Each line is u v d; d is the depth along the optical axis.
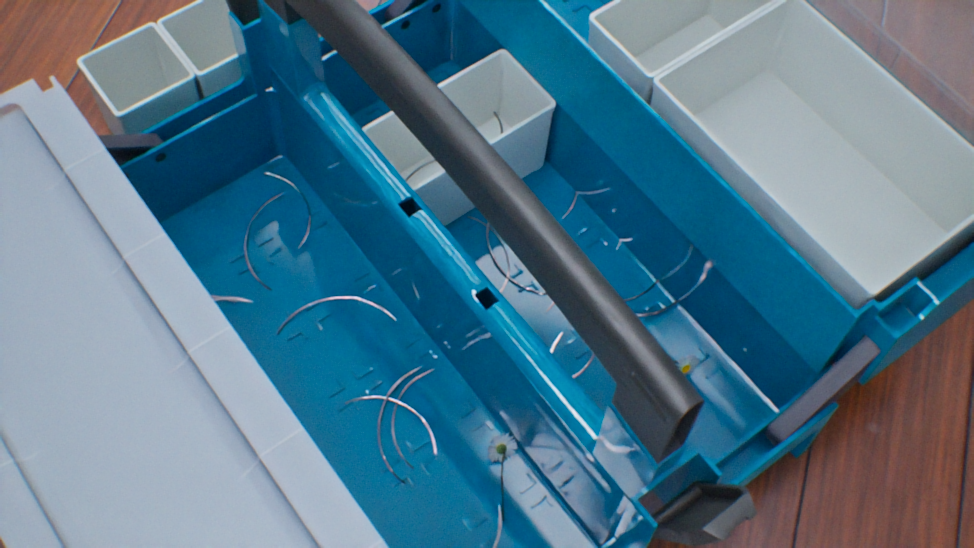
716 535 0.513
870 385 0.732
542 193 0.796
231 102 0.755
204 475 0.534
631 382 0.511
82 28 0.862
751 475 0.628
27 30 0.859
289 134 0.769
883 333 0.604
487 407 0.712
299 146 0.764
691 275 0.722
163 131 0.733
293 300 0.748
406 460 0.696
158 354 0.564
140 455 0.538
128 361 0.562
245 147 0.774
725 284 0.692
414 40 0.807
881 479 0.701
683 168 0.659
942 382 0.735
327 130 0.700
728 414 0.717
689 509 0.567
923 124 0.667
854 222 0.699
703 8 0.771
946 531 0.686
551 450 0.652
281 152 0.802
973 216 0.624
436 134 0.551
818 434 0.715
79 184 0.603
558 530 0.677
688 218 0.683
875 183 0.714
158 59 0.802
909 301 0.619
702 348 0.738
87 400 0.551
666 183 0.683
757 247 0.637
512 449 0.701
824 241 0.692
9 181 0.612
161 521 0.523
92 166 0.609
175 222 0.776
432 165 0.801
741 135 0.730
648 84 0.675
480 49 0.805
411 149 0.785
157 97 0.746
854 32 0.882
